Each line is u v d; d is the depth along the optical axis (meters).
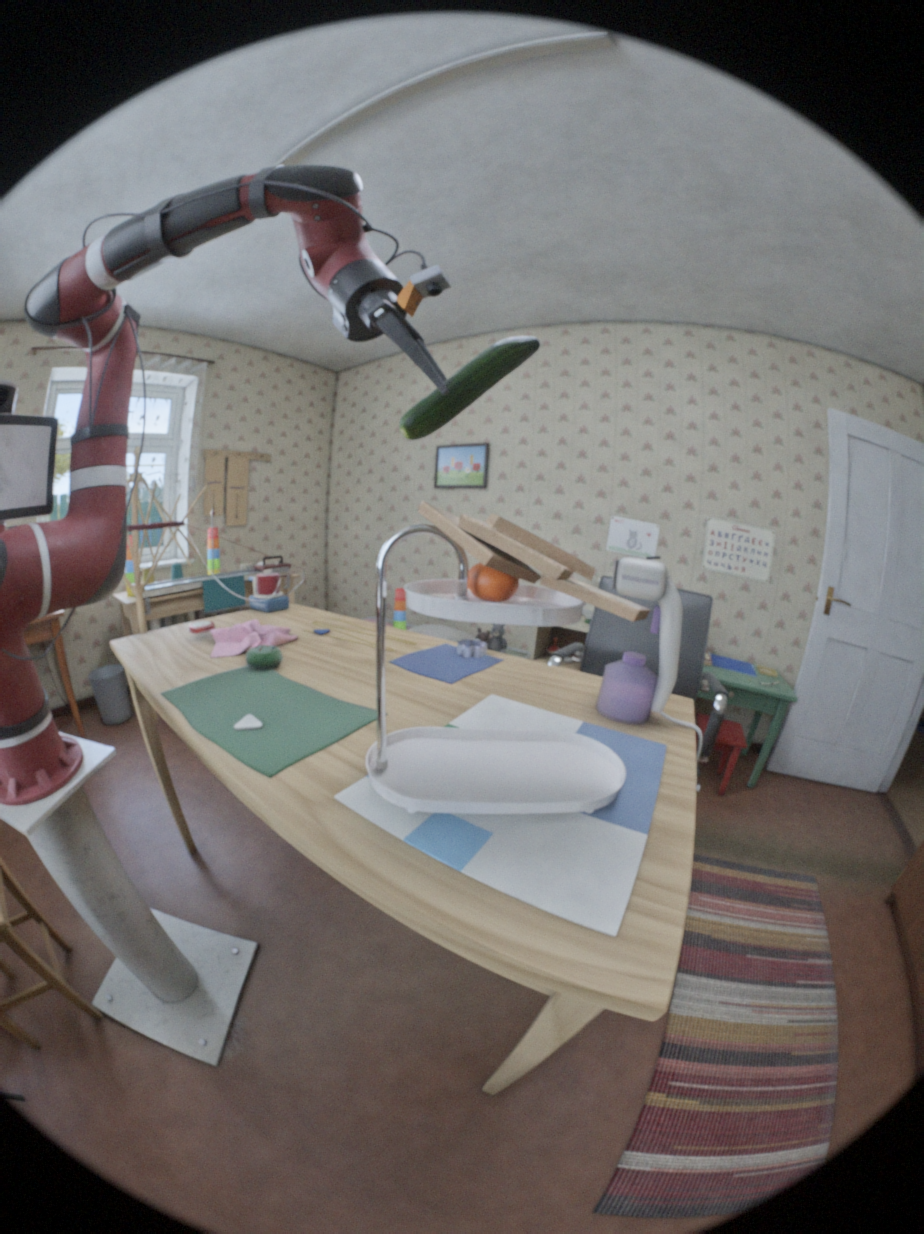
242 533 2.632
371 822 0.360
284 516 2.926
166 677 0.629
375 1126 0.348
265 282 1.337
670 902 0.258
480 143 0.501
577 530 2.222
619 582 0.552
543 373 2.047
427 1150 0.298
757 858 1.080
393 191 0.775
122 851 0.926
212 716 0.517
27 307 0.131
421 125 0.411
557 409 2.076
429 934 0.339
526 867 0.310
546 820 0.373
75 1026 0.282
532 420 2.179
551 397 2.071
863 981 0.381
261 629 0.872
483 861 0.317
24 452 0.269
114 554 0.422
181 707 0.527
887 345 0.633
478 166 0.628
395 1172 0.234
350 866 0.301
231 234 0.852
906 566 1.011
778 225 0.437
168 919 0.745
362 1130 0.332
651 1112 0.323
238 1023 0.529
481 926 0.250
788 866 0.993
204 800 1.308
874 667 1.216
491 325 2.020
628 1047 0.523
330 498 3.251
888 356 0.698
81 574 0.365
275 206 0.192
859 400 1.019
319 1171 0.204
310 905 0.954
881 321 0.522
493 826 0.364
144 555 2.172
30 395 0.938
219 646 0.819
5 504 0.262
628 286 1.296
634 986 0.186
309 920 0.900
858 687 1.289
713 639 1.920
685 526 1.871
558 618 0.318
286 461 2.782
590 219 0.854
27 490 0.296
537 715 0.609
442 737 0.498
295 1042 0.525
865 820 1.083
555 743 0.498
